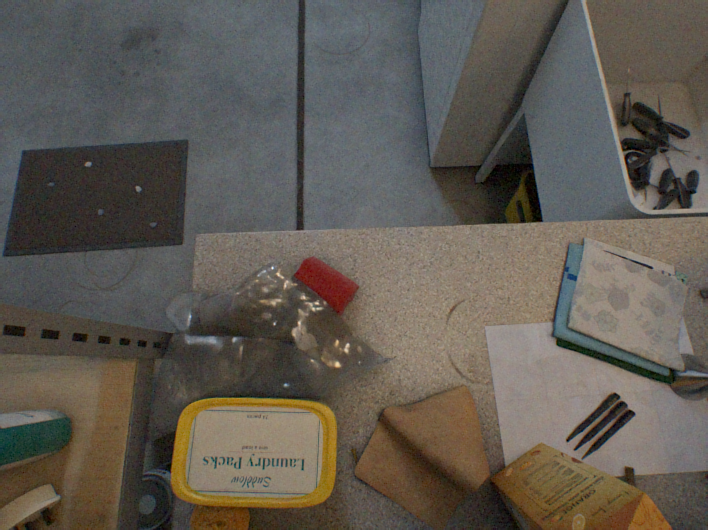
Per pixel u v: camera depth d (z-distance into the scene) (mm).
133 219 1573
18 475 457
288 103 1721
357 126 1684
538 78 982
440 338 574
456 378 559
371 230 622
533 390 552
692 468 522
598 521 337
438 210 1573
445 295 591
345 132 1677
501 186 1597
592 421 533
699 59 999
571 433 536
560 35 858
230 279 603
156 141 1673
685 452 528
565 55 840
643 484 519
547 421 541
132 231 1559
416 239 616
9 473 458
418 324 580
